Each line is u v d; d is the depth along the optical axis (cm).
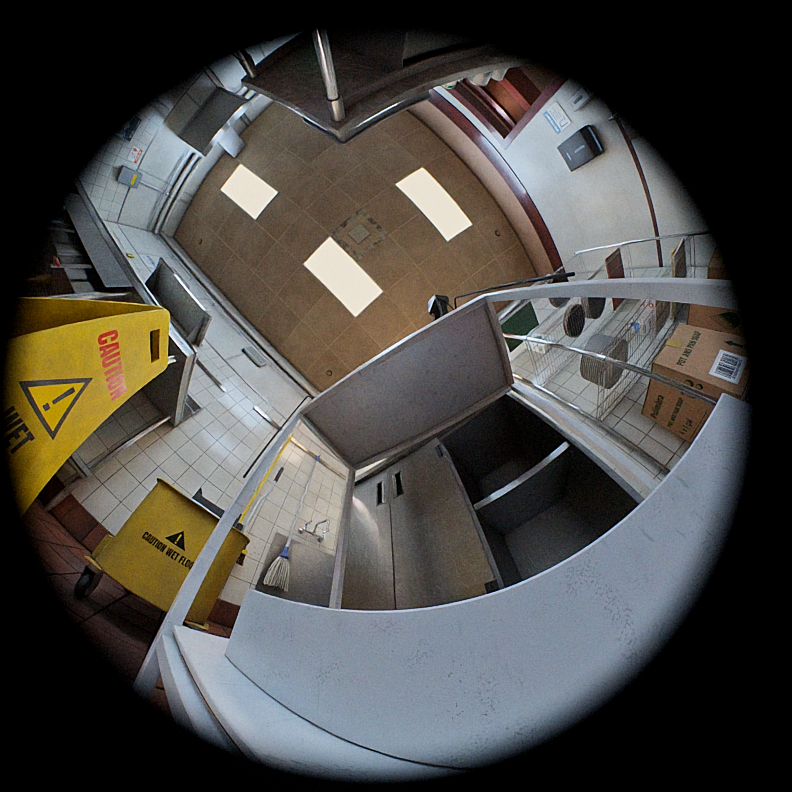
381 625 7.5
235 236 159.3
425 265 197.8
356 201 153.0
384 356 54.2
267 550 86.2
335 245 184.0
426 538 44.8
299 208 152.6
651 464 23.2
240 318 212.3
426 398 63.6
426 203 152.5
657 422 23.5
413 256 192.4
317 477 171.6
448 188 137.5
